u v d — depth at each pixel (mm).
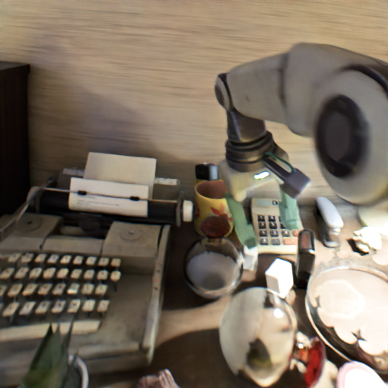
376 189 112
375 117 115
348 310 397
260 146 357
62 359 214
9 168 546
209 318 368
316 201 673
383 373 312
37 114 636
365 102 121
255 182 363
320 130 144
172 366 301
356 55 175
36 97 634
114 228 438
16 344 284
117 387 278
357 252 539
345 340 348
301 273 437
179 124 688
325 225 624
